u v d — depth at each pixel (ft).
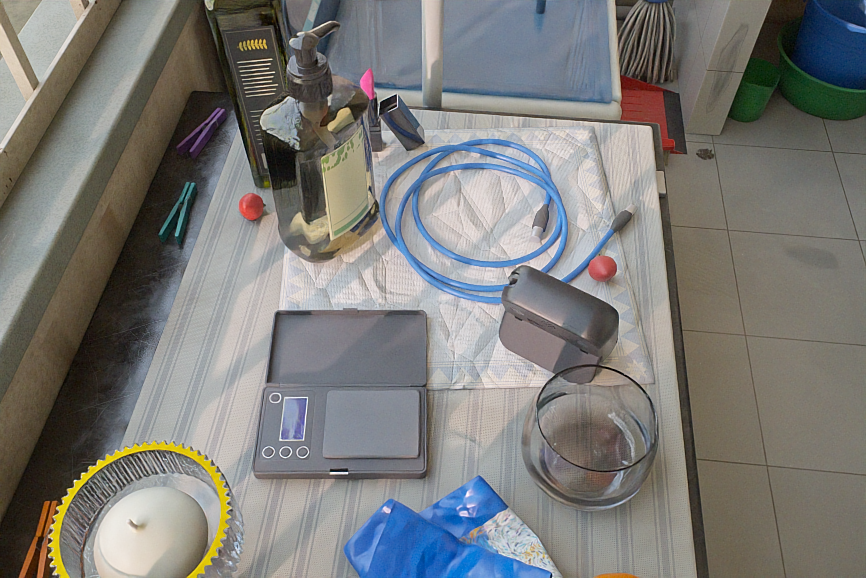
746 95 6.657
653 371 2.062
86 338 2.166
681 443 1.940
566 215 2.344
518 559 1.717
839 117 6.850
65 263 1.993
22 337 1.830
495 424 1.968
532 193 2.442
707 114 6.616
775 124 6.875
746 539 4.664
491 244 2.317
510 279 1.955
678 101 7.049
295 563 1.759
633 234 2.348
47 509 1.840
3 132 2.172
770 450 5.010
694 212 6.244
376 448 1.876
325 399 1.964
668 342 2.117
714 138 6.764
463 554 1.728
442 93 3.044
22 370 1.900
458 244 2.316
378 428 1.907
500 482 1.876
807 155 6.641
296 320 2.143
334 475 1.857
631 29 6.946
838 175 6.499
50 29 2.458
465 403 2.003
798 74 6.721
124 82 2.303
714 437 5.064
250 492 1.858
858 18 6.974
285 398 1.966
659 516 1.827
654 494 1.859
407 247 2.309
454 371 2.055
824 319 5.625
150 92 2.403
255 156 2.344
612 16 3.352
